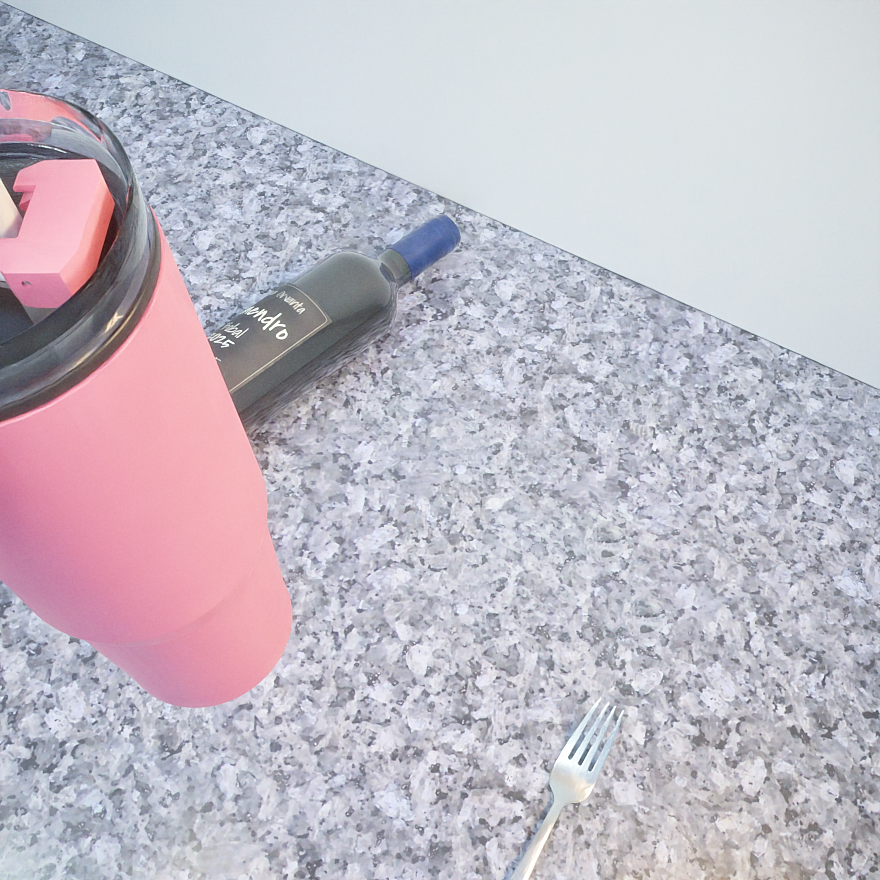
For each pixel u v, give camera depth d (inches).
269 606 13.67
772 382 32.92
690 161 29.88
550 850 25.42
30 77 38.47
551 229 34.86
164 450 9.54
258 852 25.09
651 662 28.00
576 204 33.41
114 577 10.40
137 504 9.69
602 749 26.74
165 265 8.92
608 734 26.95
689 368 33.05
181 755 26.18
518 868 24.83
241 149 37.08
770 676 27.95
